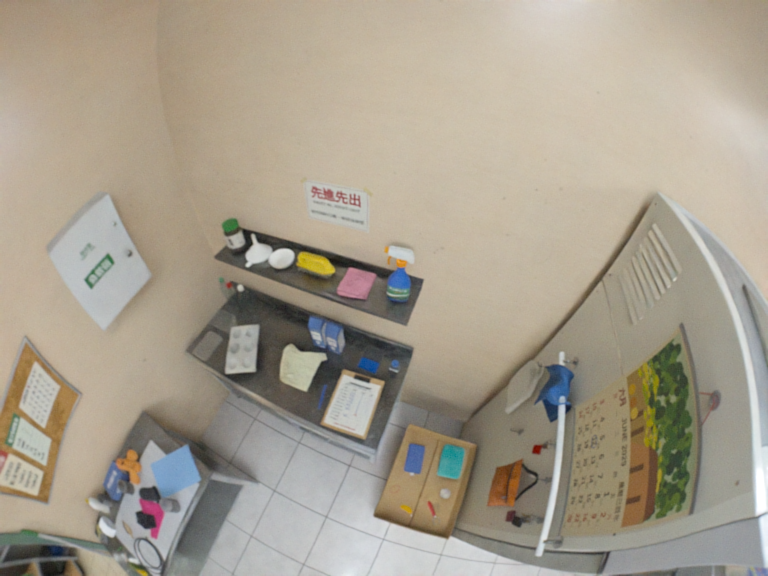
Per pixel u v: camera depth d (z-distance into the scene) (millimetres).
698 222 392
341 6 436
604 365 563
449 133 626
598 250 678
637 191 509
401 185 788
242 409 1909
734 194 277
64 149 373
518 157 603
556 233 705
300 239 1123
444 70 512
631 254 553
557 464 532
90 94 358
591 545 282
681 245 352
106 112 510
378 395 1304
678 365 294
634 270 529
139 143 770
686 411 233
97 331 803
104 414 830
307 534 1353
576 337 764
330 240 1065
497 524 716
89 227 594
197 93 718
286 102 689
